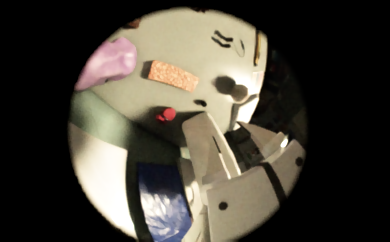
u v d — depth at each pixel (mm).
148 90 142
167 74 116
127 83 105
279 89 540
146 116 205
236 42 62
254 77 147
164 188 146
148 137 257
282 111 688
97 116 80
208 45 80
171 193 155
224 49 85
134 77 103
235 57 100
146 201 81
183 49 85
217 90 191
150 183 121
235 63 115
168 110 186
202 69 131
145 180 114
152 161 219
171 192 157
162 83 140
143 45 55
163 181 160
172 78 126
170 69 109
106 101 105
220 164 64
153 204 88
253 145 886
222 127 409
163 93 163
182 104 209
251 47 59
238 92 158
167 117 193
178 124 283
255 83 169
